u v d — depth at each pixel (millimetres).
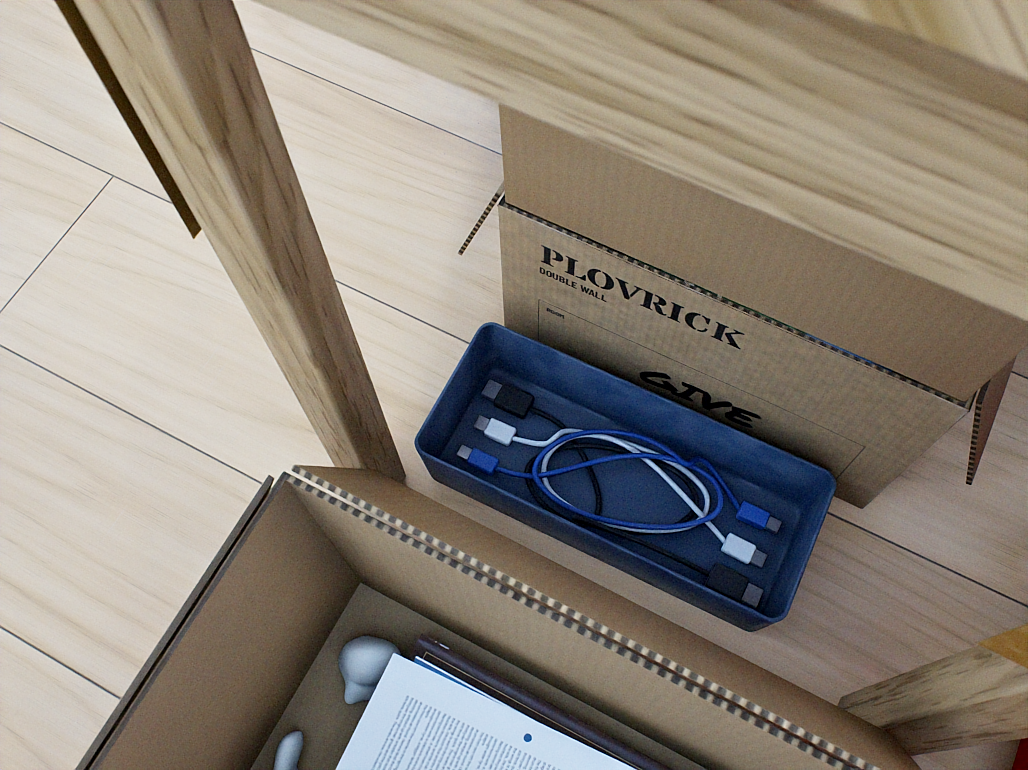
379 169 932
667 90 231
